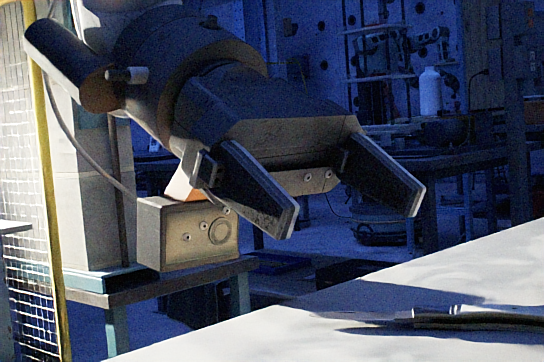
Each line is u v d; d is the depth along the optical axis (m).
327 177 0.479
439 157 2.664
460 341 0.334
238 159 0.397
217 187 0.412
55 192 1.669
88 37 0.553
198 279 1.719
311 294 0.439
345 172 0.472
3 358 1.381
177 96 0.478
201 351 0.349
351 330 0.363
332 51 9.657
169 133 0.489
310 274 3.536
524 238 0.556
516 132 2.728
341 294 0.434
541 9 7.651
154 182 3.788
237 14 8.432
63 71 0.517
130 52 0.497
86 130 1.603
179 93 0.477
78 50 0.523
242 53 0.493
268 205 0.381
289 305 0.419
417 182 0.442
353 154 0.468
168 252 0.504
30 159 1.734
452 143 2.835
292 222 0.379
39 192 1.722
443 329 0.353
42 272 1.744
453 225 5.765
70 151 1.603
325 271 3.068
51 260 1.590
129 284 1.641
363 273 2.972
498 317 0.344
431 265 0.491
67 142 1.607
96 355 3.218
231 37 0.486
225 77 0.466
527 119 4.211
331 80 9.725
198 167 0.411
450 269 0.475
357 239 5.431
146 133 12.746
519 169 2.737
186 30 0.487
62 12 1.562
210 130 0.413
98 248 1.625
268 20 8.667
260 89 0.470
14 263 1.843
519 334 0.337
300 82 10.113
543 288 0.412
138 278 1.697
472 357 0.313
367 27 3.065
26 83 1.706
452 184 8.468
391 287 0.441
